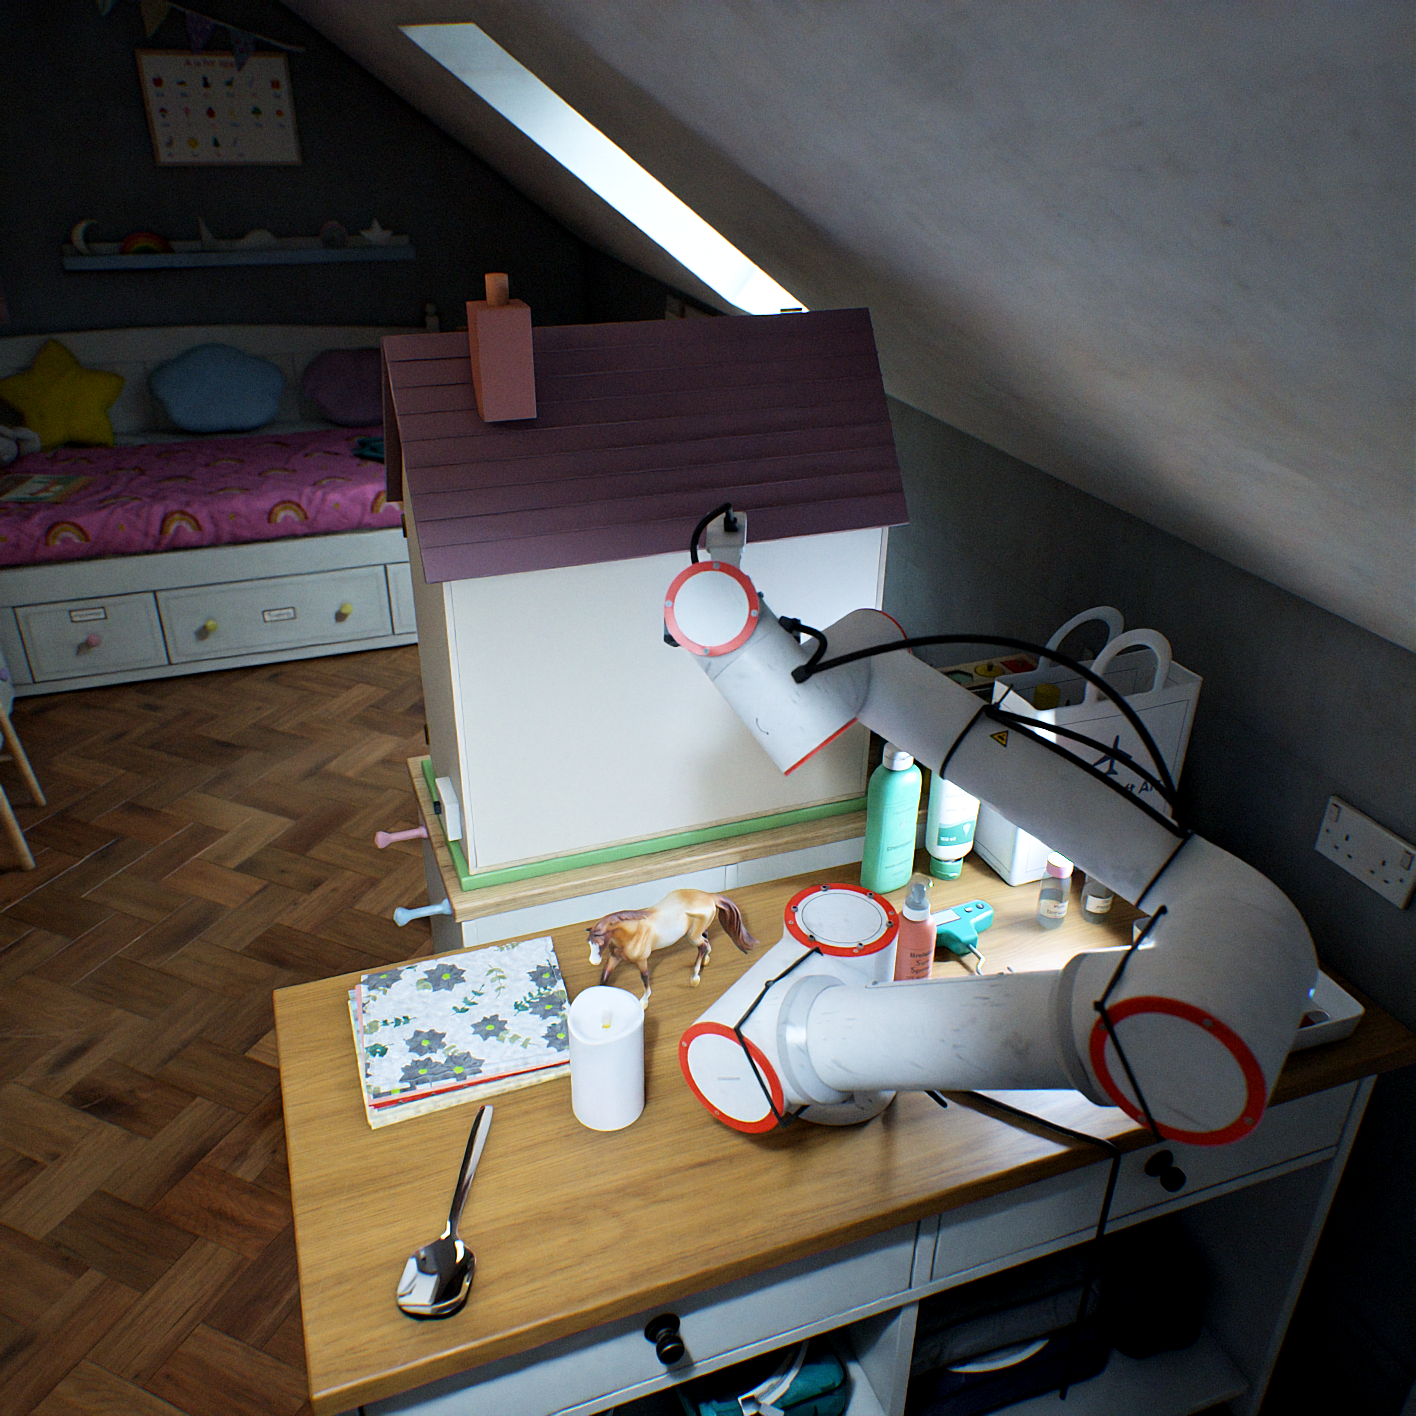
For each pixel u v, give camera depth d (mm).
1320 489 1142
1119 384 1274
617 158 2808
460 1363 1068
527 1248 1148
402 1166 1230
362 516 3756
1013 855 1628
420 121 4216
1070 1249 1656
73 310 4107
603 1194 1202
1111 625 1620
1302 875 1755
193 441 4152
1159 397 1218
